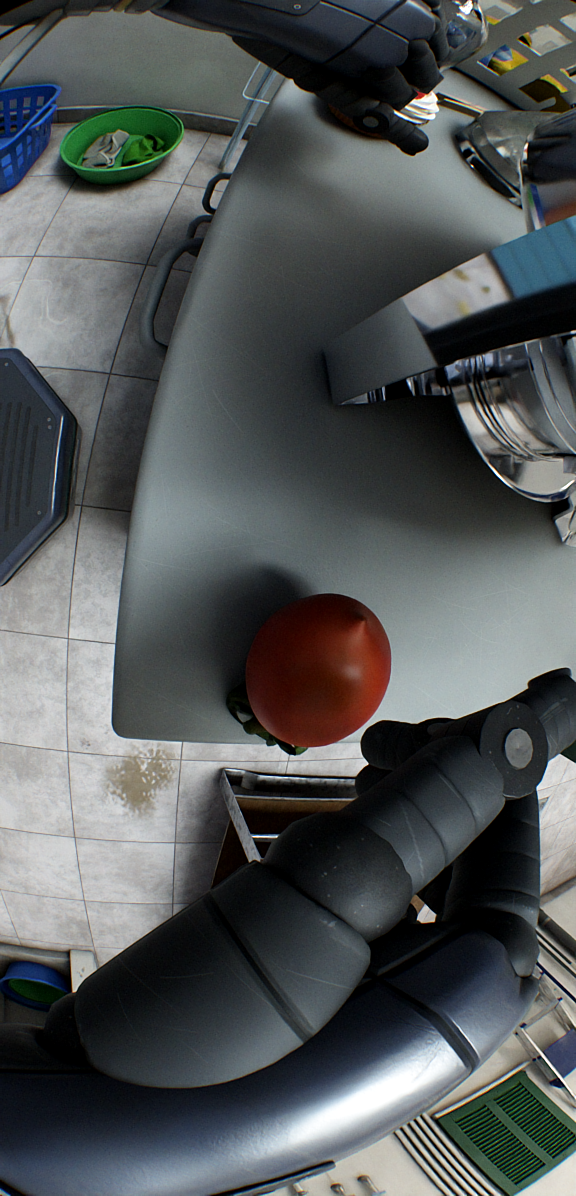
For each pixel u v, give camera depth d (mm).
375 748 116
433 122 159
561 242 60
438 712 258
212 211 417
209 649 199
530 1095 805
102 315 870
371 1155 612
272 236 161
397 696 243
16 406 664
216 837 1328
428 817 56
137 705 193
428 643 243
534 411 168
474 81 148
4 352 623
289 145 144
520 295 79
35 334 817
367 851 51
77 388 902
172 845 1277
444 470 222
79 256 789
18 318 784
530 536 255
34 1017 1044
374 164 162
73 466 850
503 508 242
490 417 195
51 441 710
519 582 260
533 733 67
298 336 179
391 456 209
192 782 1251
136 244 835
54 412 699
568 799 2163
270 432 186
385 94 84
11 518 714
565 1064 910
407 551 224
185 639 194
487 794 59
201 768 1251
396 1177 447
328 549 209
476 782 60
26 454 697
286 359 180
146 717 195
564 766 2020
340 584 215
